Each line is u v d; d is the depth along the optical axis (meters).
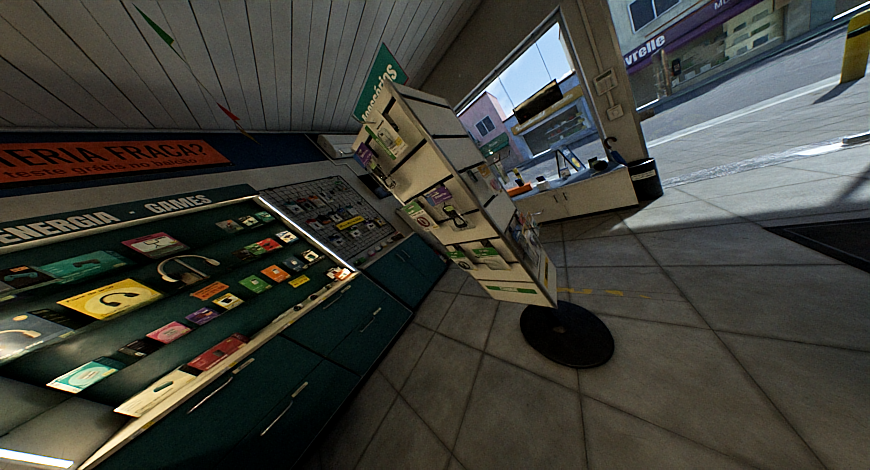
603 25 1.127
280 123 1.442
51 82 0.702
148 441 0.605
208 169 1.149
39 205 0.757
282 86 1.165
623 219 1.421
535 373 0.750
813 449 0.385
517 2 1.218
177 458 0.630
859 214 0.726
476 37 1.431
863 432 0.377
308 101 1.373
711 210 1.094
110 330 0.770
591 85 1.326
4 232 0.563
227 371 0.761
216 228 1.082
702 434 0.458
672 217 1.193
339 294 1.153
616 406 0.567
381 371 1.159
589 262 1.175
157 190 0.982
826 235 0.711
